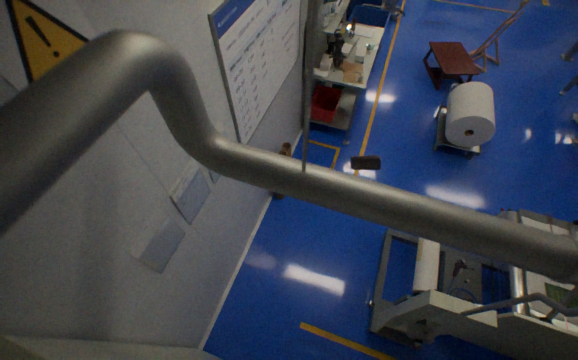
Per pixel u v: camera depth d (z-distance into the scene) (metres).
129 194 0.983
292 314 2.333
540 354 1.725
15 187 0.308
